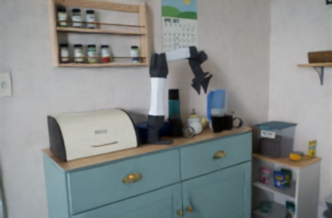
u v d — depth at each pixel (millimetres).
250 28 2354
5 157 1425
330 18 2094
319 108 2234
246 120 2446
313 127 2289
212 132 1756
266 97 2570
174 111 1811
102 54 1613
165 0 1855
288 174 2318
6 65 1387
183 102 2034
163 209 1491
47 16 1469
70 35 1544
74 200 1206
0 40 1361
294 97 2393
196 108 2110
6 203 1449
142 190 1396
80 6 1547
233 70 2291
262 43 2461
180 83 2001
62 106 1558
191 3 1977
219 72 2205
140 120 1846
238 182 1814
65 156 1259
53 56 1472
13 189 1461
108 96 1703
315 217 2295
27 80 1447
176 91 1800
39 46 1462
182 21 1949
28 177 1497
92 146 1314
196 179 1594
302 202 2150
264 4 2424
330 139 2190
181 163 1520
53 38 1436
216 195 1710
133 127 1472
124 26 1716
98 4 1602
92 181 1243
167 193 1486
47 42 1482
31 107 1470
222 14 2160
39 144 1511
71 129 1316
